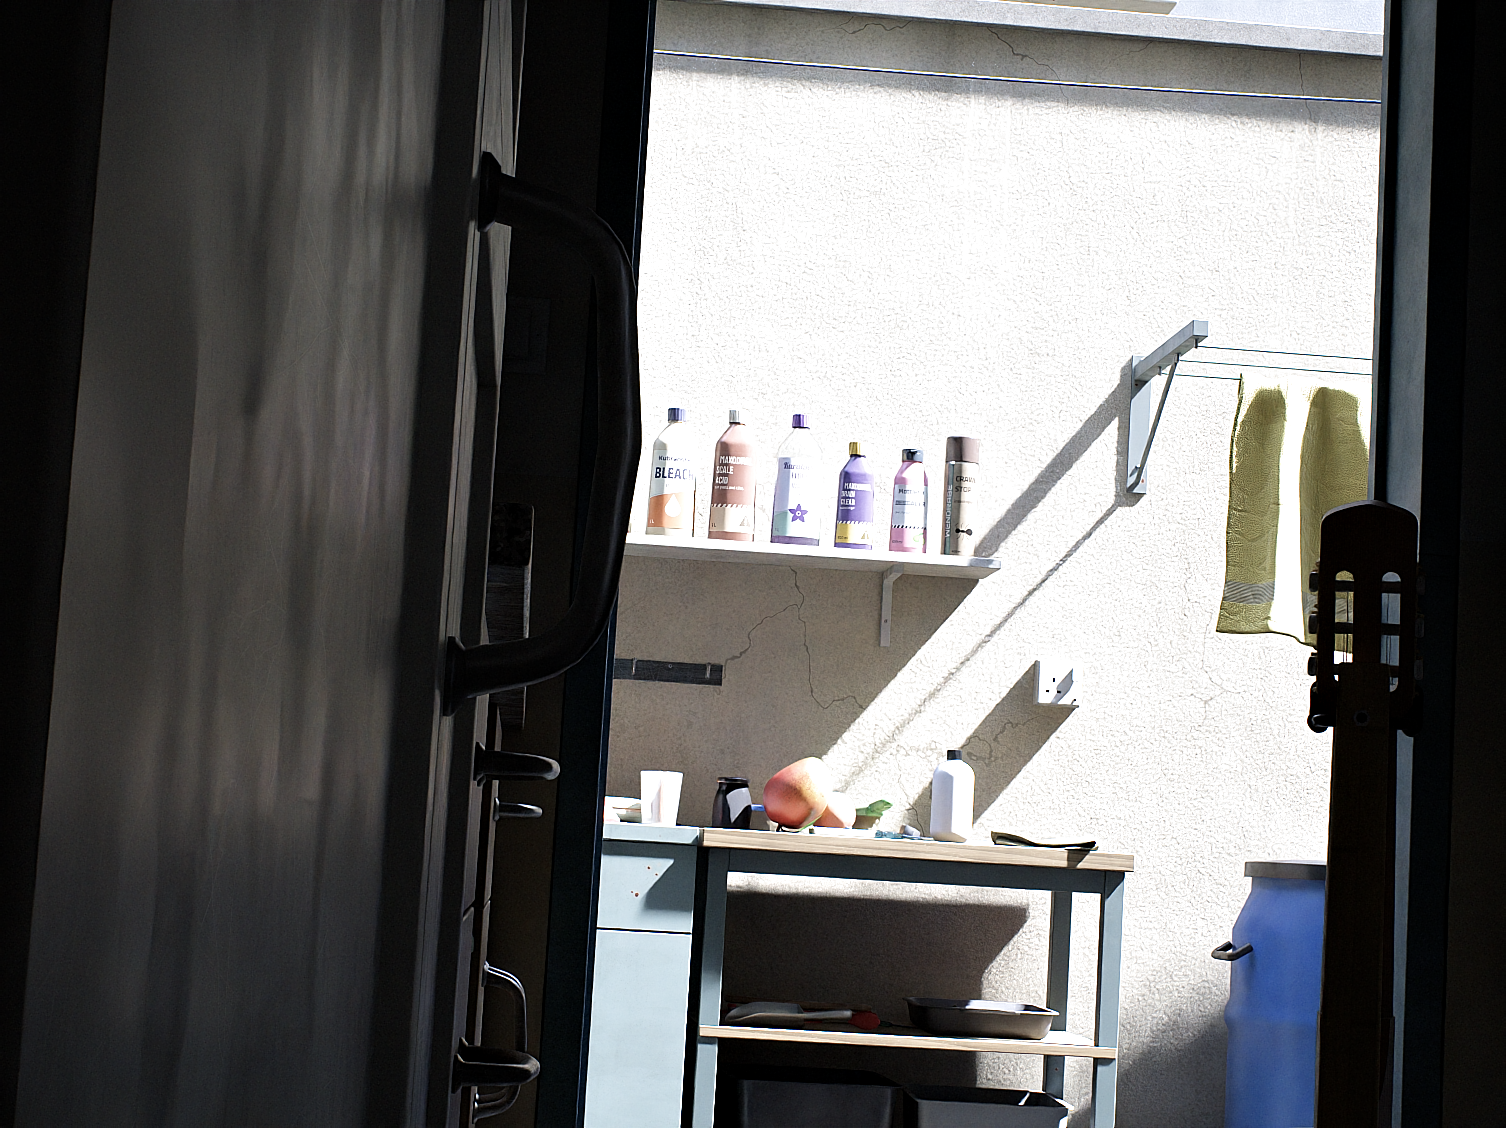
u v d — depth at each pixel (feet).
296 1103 1.313
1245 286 17.597
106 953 0.487
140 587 0.498
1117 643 17.279
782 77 17.482
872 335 17.354
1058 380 17.426
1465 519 10.091
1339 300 17.641
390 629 1.876
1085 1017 17.011
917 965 16.956
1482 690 10.028
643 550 16.752
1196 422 17.474
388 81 1.473
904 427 17.309
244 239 0.852
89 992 0.470
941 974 16.963
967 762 17.117
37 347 0.414
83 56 0.420
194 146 0.530
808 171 17.432
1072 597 17.285
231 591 0.883
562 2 10.006
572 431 9.842
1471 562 10.075
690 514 16.768
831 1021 15.721
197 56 0.525
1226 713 17.291
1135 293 17.530
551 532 9.797
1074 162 17.588
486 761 4.793
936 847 15.298
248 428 0.901
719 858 15.287
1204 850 17.186
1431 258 10.200
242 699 0.940
